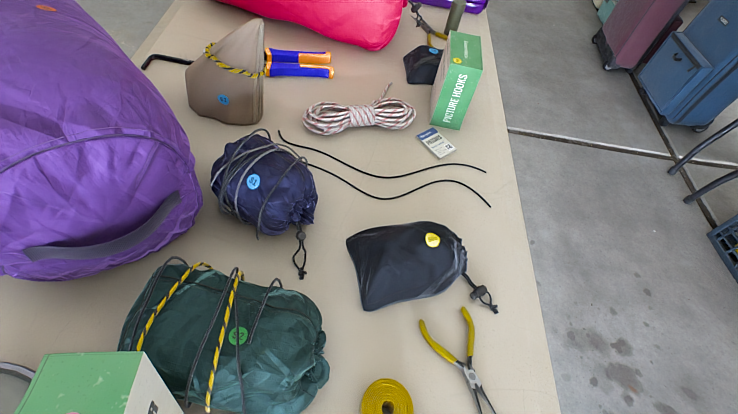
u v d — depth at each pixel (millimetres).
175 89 774
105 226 458
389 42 970
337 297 567
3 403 382
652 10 2187
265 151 568
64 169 406
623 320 1466
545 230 1666
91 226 448
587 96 2280
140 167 444
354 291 575
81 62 434
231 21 933
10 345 484
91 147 407
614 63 2411
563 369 1329
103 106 416
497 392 520
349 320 549
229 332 444
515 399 518
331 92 832
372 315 558
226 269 570
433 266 557
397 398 476
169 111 496
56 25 479
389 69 906
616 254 1641
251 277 568
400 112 823
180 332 438
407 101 847
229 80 674
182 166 496
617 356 1382
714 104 2050
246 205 566
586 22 2808
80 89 413
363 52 932
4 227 412
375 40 887
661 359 1399
